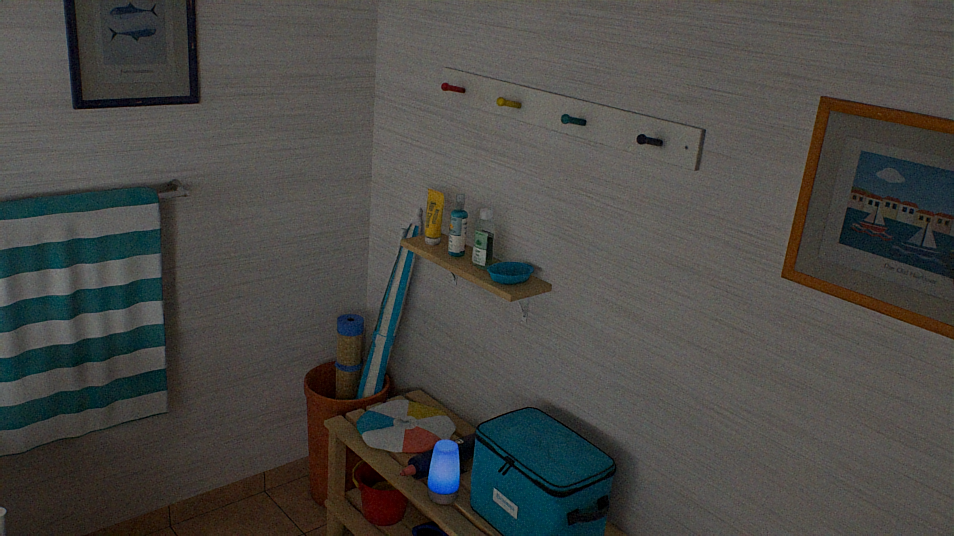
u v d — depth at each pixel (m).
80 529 2.472
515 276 2.124
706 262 1.805
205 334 2.537
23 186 2.072
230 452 2.737
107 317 2.215
